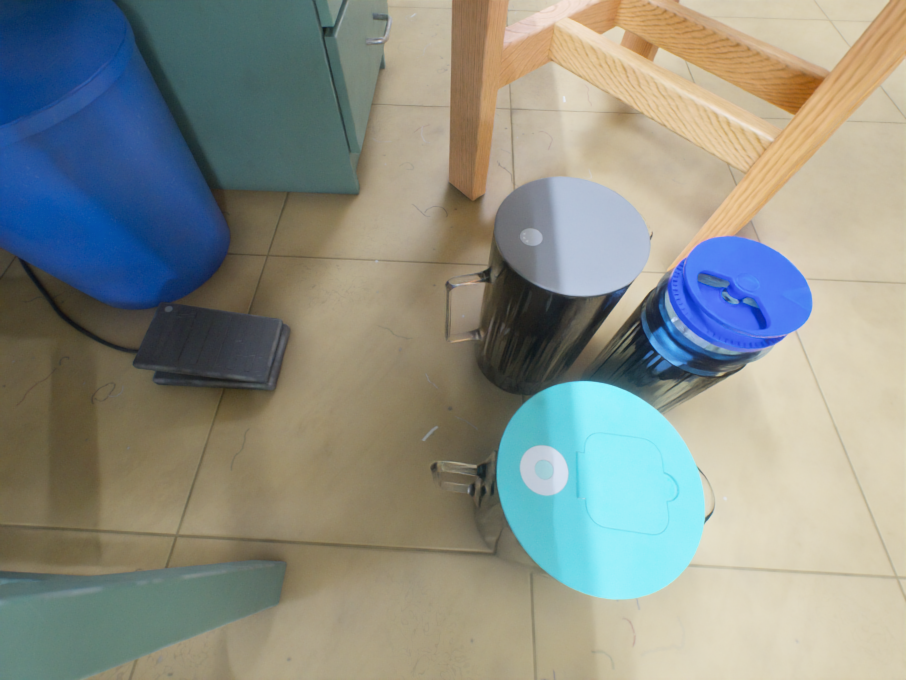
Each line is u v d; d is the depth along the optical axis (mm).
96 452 504
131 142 431
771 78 532
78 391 542
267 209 699
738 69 553
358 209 700
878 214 699
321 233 674
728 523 469
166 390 543
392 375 555
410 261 647
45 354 567
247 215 692
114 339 579
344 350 572
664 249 661
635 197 716
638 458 267
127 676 402
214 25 486
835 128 493
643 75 506
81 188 414
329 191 712
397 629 421
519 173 744
